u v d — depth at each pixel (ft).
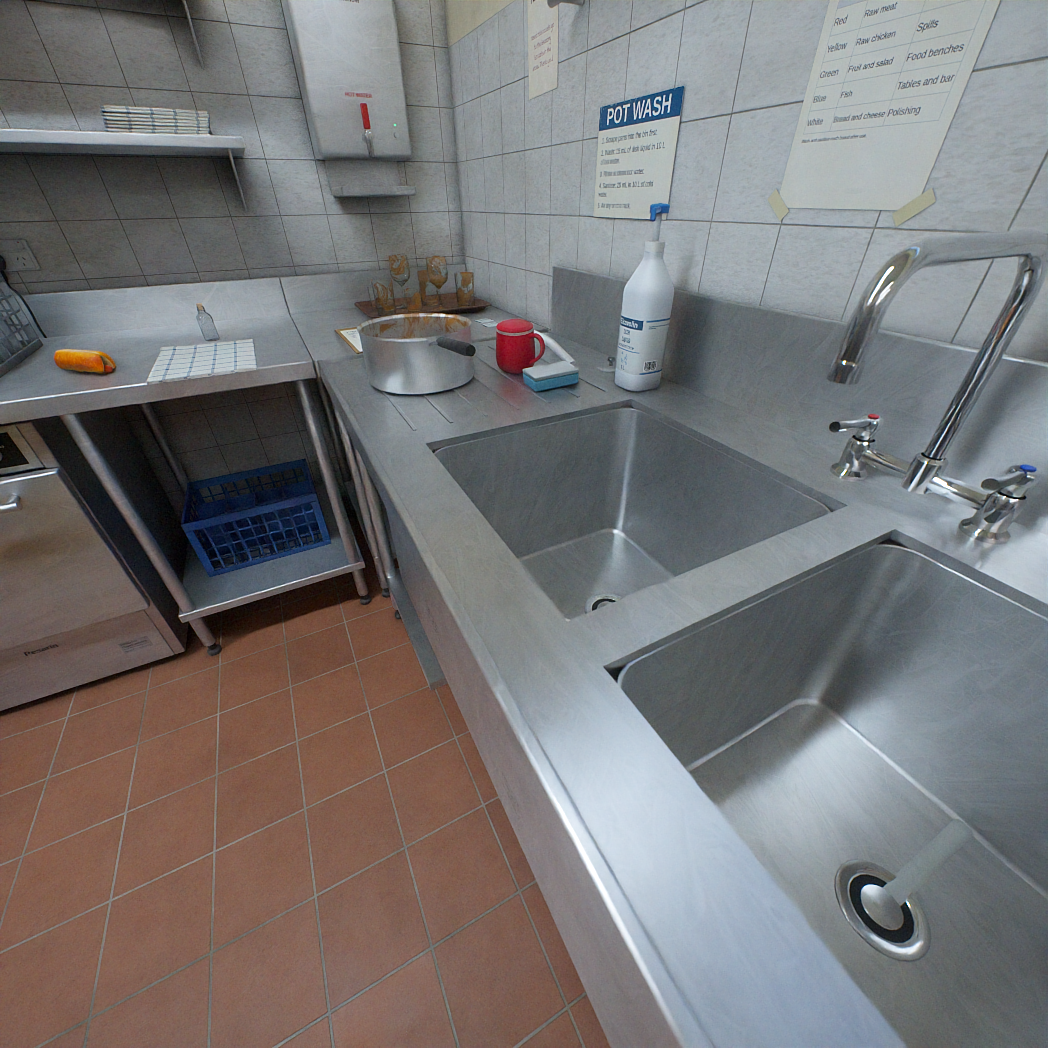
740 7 2.331
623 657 1.371
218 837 3.614
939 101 1.791
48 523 3.744
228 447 6.058
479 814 3.729
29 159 4.123
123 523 4.454
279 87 4.603
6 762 4.119
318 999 2.875
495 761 1.804
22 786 3.948
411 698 4.602
